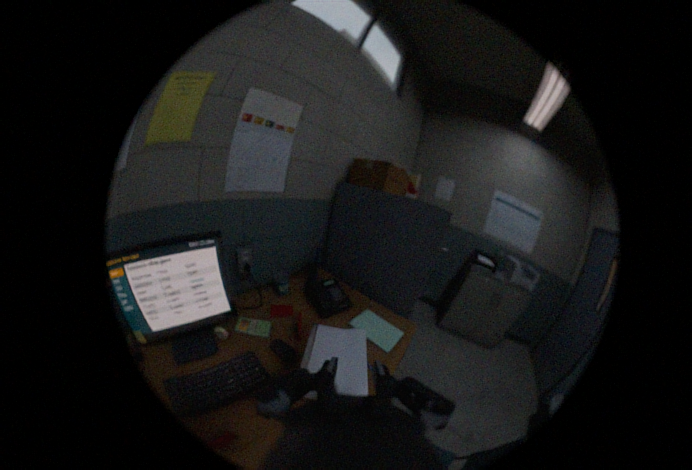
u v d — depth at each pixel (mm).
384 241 821
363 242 894
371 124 950
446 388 846
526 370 725
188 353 199
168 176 200
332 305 712
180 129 163
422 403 67
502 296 1156
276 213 672
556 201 862
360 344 340
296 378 83
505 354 1110
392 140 1266
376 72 707
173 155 187
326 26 245
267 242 683
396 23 412
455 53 651
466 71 878
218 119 273
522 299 1035
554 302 919
